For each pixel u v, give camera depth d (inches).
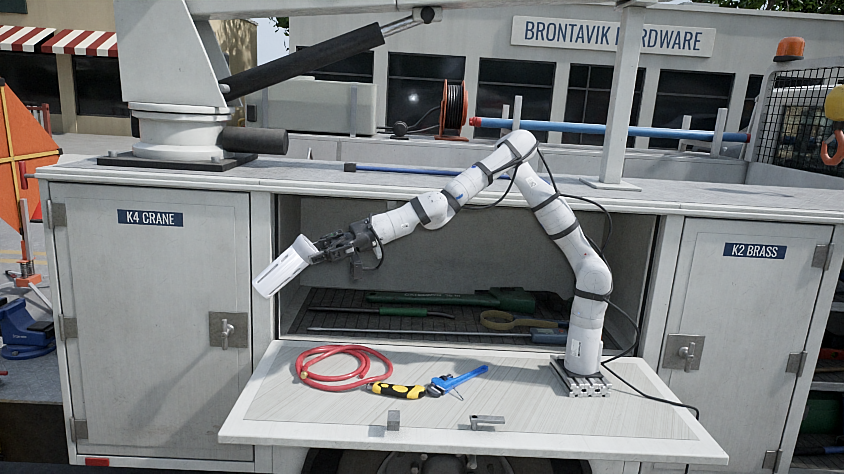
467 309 84.27
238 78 71.15
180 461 73.34
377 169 74.83
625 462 74.19
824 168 122.31
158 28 67.31
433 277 90.40
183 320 68.37
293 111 134.53
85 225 65.28
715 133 137.81
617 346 74.31
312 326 74.78
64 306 67.80
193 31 67.44
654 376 65.23
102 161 67.03
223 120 72.00
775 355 70.50
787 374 71.25
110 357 69.47
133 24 67.16
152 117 67.51
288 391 57.02
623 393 60.72
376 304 84.06
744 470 74.65
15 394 73.75
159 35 67.51
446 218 54.08
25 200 172.83
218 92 69.24
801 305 68.87
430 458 81.20
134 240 65.80
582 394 59.27
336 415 53.29
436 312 80.05
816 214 65.87
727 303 68.68
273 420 51.88
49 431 73.78
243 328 68.64
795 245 66.93
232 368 70.05
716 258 67.22
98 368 69.82
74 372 69.98
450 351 68.50
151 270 66.74
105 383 70.35
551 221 57.99
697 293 68.30
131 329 68.58
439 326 77.32
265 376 59.87
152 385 70.49
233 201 64.84
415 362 64.94
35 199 181.10
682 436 53.29
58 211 64.73
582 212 88.02
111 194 64.47
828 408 85.96
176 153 68.44
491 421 51.89
